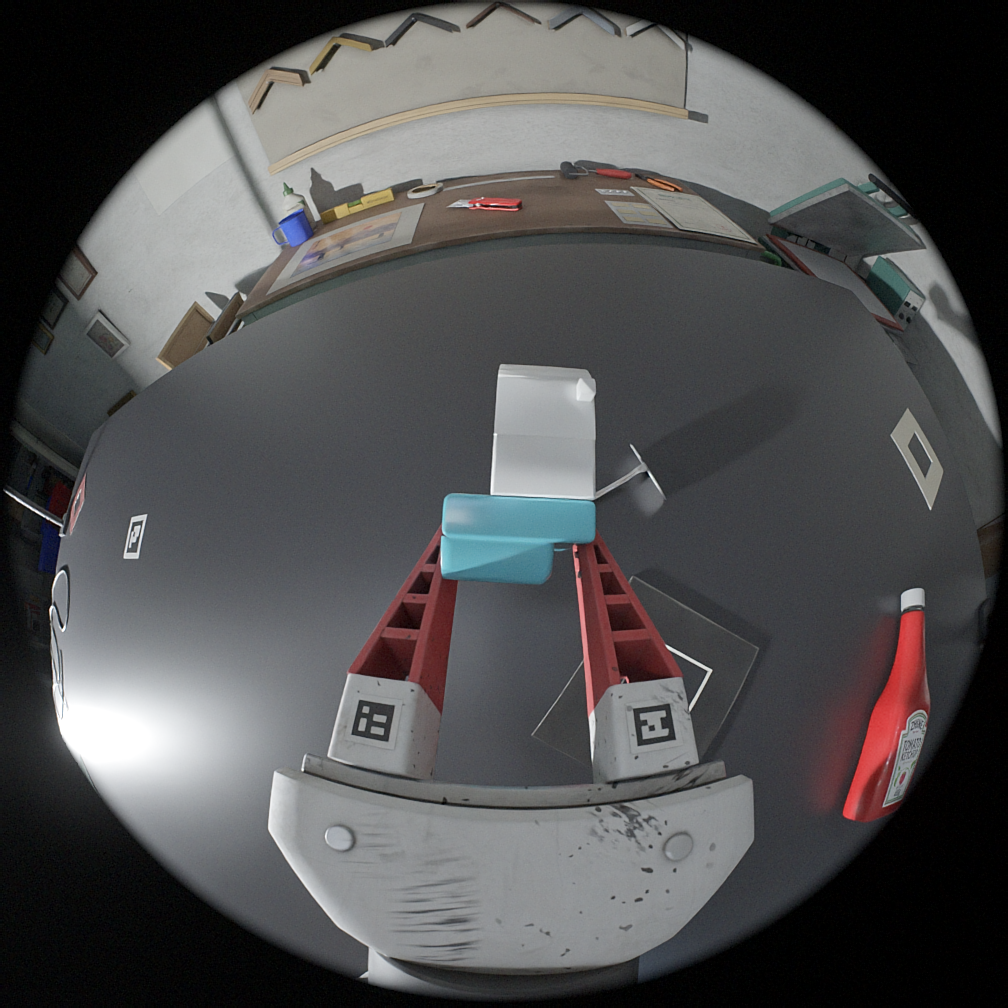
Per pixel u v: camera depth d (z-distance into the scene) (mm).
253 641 217
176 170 324
